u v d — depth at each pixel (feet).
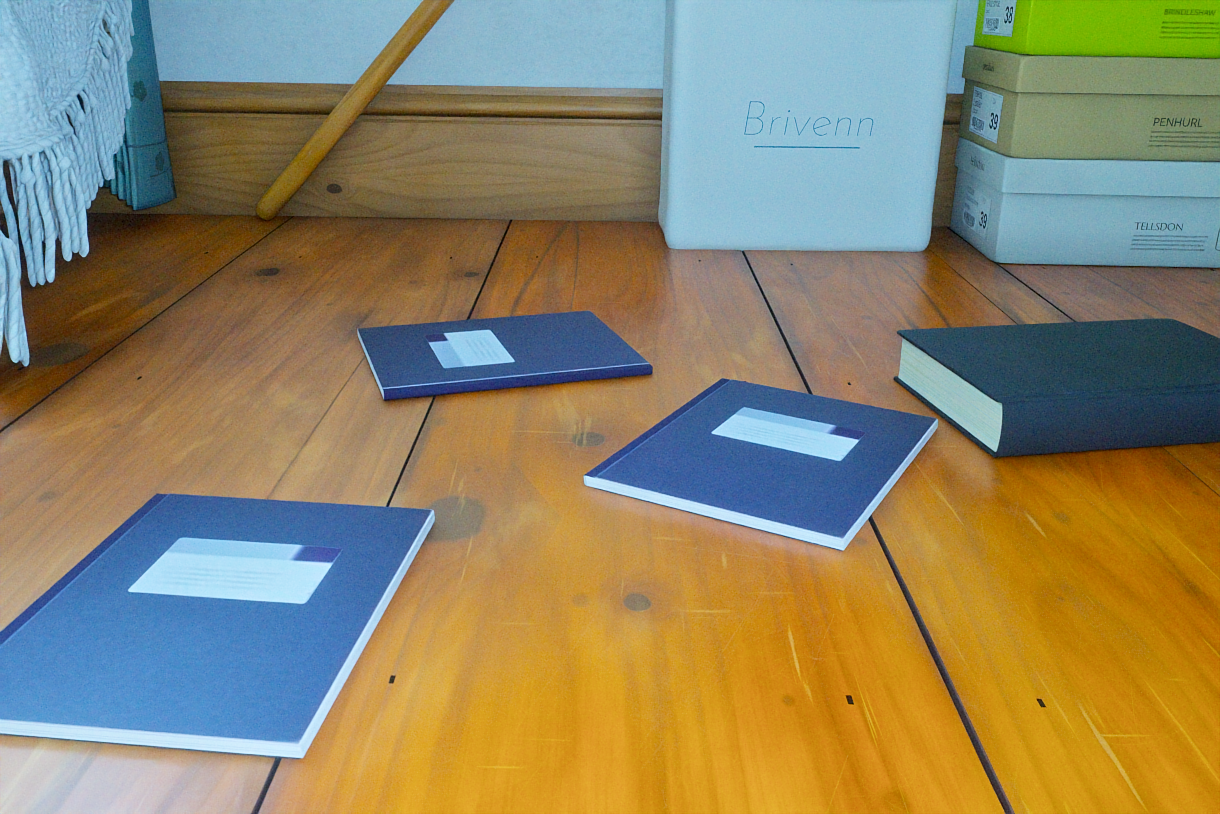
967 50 4.413
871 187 4.197
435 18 4.340
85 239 2.888
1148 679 1.653
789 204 4.211
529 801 1.385
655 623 1.773
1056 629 1.778
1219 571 1.965
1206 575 1.951
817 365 2.990
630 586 1.881
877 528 2.100
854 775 1.440
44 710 1.497
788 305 3.544
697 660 1.679
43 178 2.925
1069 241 4.083
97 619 1.710
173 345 3.066
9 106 2.663
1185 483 2.314
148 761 1.446
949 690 1.645
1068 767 1.463
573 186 4.683
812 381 2.869
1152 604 1.855
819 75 4.045
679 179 4.156
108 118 3.370
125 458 2.347
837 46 4.011
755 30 3.983
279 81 4.605
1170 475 2.351
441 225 4.608
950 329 2.857
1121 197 4.024
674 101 4.069
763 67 4.029
